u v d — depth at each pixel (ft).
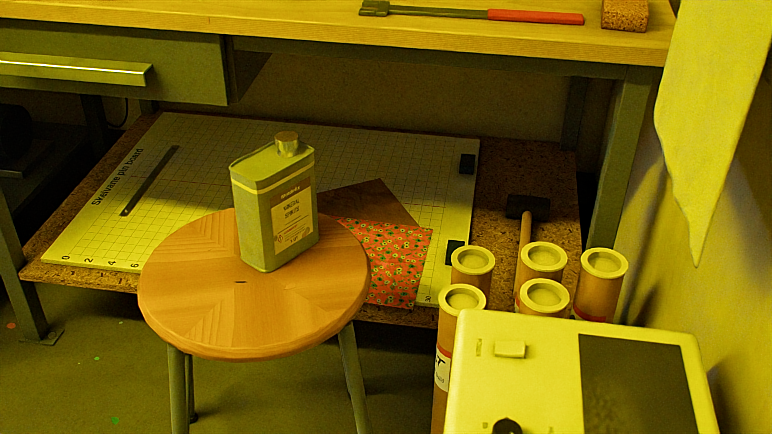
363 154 6.376
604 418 2.463
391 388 5.215
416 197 5.867
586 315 3.947
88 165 7.485
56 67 3.944
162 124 6.749
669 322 3.789
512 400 2.525
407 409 5.069
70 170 7.407
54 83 4.137
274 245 3.588
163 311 3.423
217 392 5.167
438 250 5.336
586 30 3.590
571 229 5.624
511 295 5.021
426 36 3.587
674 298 3.742
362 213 5.679
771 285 2.541
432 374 5.324
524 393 2.550
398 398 5.145
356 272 3.661
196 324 3.358
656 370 2.636
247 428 4.926
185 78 3.992
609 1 3.640
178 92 4.048
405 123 6.870
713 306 3.127
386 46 3.770
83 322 5.699
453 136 6.720
